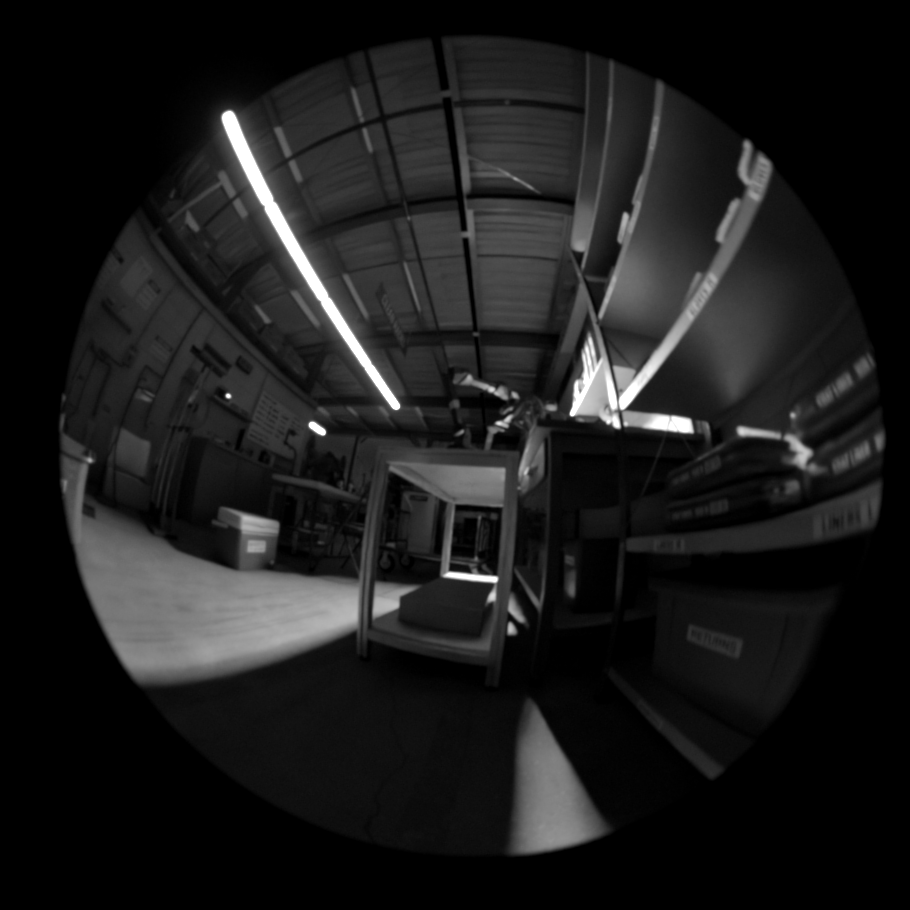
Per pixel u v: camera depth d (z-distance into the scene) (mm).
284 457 3413
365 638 639
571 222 2005
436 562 3716
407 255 2836
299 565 1676
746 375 405
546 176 1607
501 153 1398
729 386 473
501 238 2529
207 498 1609
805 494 232
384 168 1541
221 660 261
